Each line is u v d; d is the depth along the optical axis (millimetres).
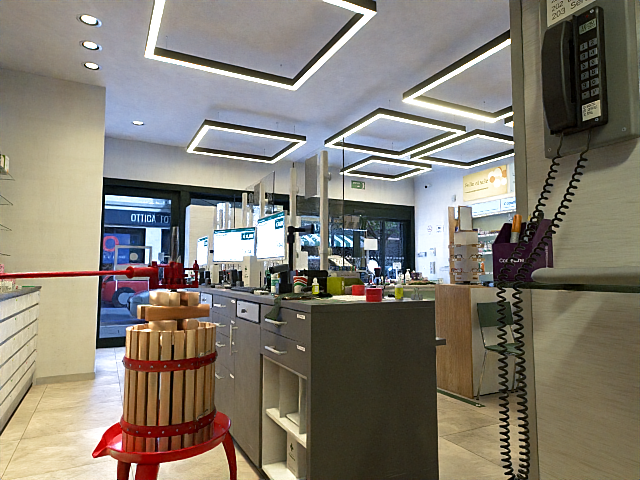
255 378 2204
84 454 2456
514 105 997
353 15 3176
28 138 4075
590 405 822
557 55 804
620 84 766
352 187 7882
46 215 4098
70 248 4170
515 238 879
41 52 3729
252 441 2209
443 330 3836
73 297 4154
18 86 4068
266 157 6552
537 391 921
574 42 809
